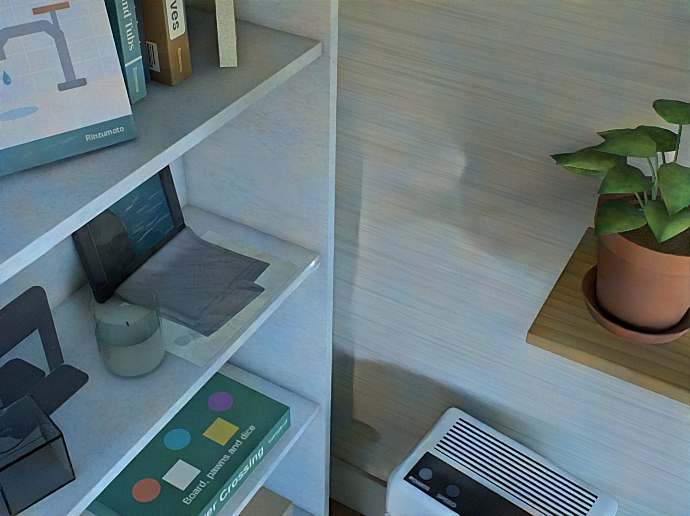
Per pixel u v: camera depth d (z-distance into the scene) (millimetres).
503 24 1034
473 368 1391
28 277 1082
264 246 1261
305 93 1099
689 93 964
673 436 1253
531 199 1152
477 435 1323
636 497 1362
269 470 1357
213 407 1376
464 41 1074
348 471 1720
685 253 895
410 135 1197
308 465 1589
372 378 1540
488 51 1064
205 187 1303
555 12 993
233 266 1217
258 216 1277
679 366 925
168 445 1314
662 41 948
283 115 1139
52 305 1141
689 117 891
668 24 935
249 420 1357
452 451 1296
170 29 900
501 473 1265
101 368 1059
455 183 1203
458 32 1071
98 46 793
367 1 1114
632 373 920
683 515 1330
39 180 785
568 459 1394
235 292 1174
